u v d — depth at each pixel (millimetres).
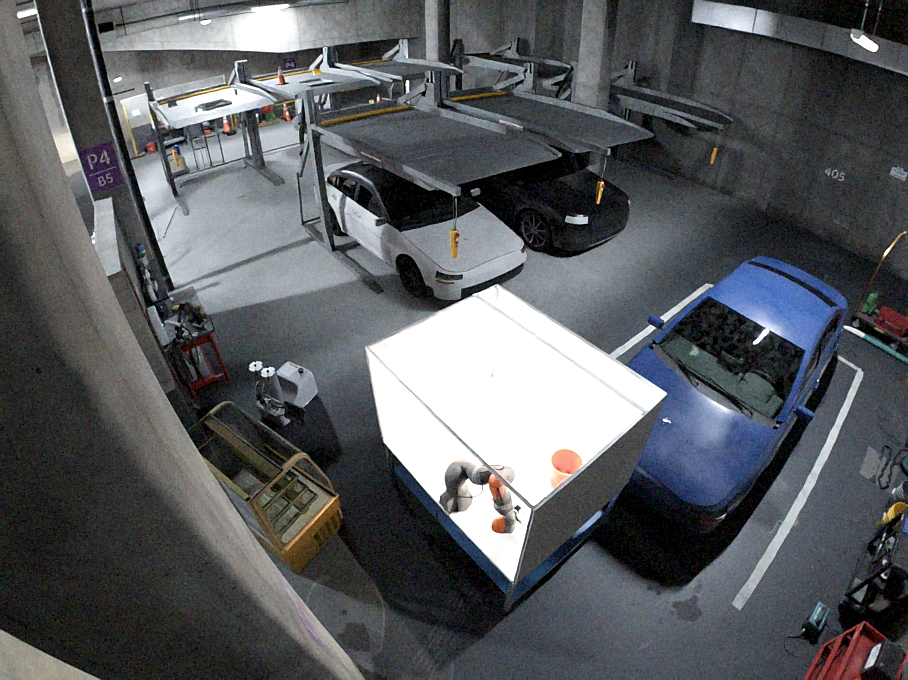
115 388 592
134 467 582
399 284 7286
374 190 7089
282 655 1145
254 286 7279
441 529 4083
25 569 508
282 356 5939
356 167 7738
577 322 6538
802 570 3501
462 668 3094
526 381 4224
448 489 3311
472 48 15723
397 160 5146
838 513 3922
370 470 4590
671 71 10572
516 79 9232
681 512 3534
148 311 4070
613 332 6362
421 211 7291
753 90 9142
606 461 2761
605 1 7741
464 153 5944
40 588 538
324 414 5170
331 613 3414
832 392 5330
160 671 829
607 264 7835
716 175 10896
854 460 4431
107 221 3900
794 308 4448
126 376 714
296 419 4677
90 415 504
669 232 8932
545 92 14148
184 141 15443
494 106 8439
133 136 14063
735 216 9807
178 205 10283
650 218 9434
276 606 1096
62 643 608
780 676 2787
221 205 10097
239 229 9006
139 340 3478
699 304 4769
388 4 15999
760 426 3797
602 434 3661
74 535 552
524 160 5927
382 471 4584
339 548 3897
